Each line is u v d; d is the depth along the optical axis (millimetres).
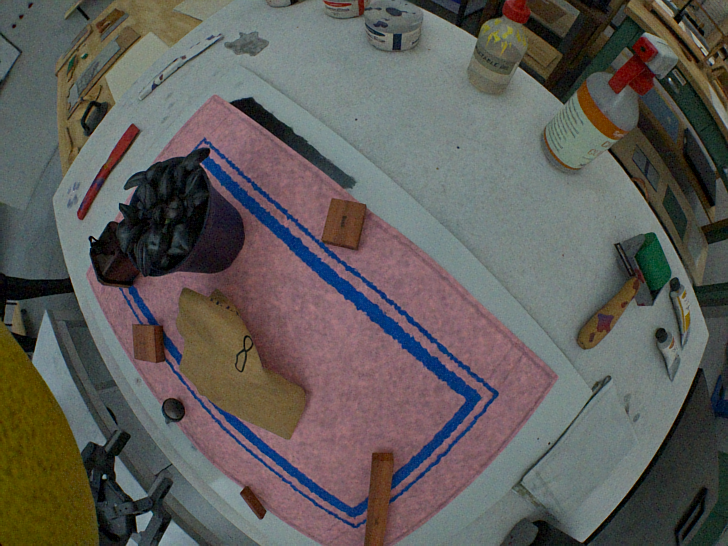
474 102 303
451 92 306
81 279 282
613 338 253
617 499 208
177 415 232
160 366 258
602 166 286
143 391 256
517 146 292
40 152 1305
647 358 244
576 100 201
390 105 305
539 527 194
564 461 226
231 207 249
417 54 318
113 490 141
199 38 352
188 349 237
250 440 244
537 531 187
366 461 238
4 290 605
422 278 262
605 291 263
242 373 216
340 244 255
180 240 174
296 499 232
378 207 276
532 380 242
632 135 1068
